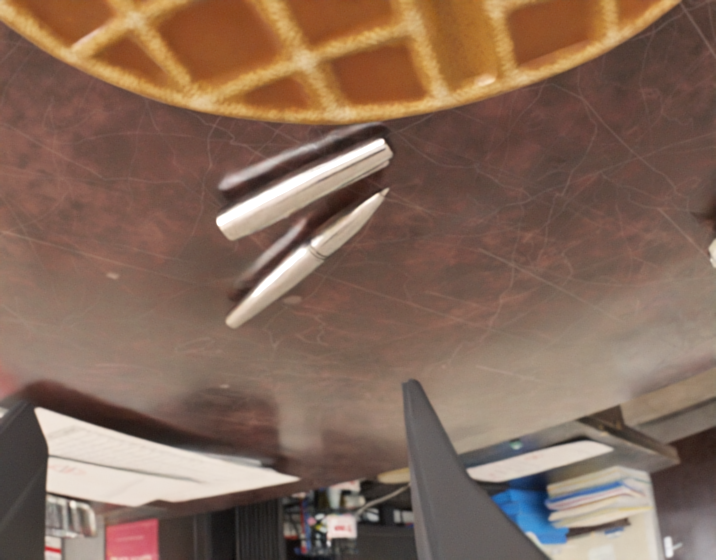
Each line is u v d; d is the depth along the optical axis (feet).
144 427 1.465
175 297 0.899
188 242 0.776
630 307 1.065
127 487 1.926
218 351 1.081
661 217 0.810
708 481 12.052
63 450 1.527
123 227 0.734
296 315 0.980
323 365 1.172
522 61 0.408
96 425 1.442
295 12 0.358
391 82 0.421
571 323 1.101
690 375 1.492
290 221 0.757
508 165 0.693
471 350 1.168
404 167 0.684
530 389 1.417
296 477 2.067
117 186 0.664
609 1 0.354
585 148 0.673
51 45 0.345
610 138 0.659
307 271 0.788
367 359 1.163
